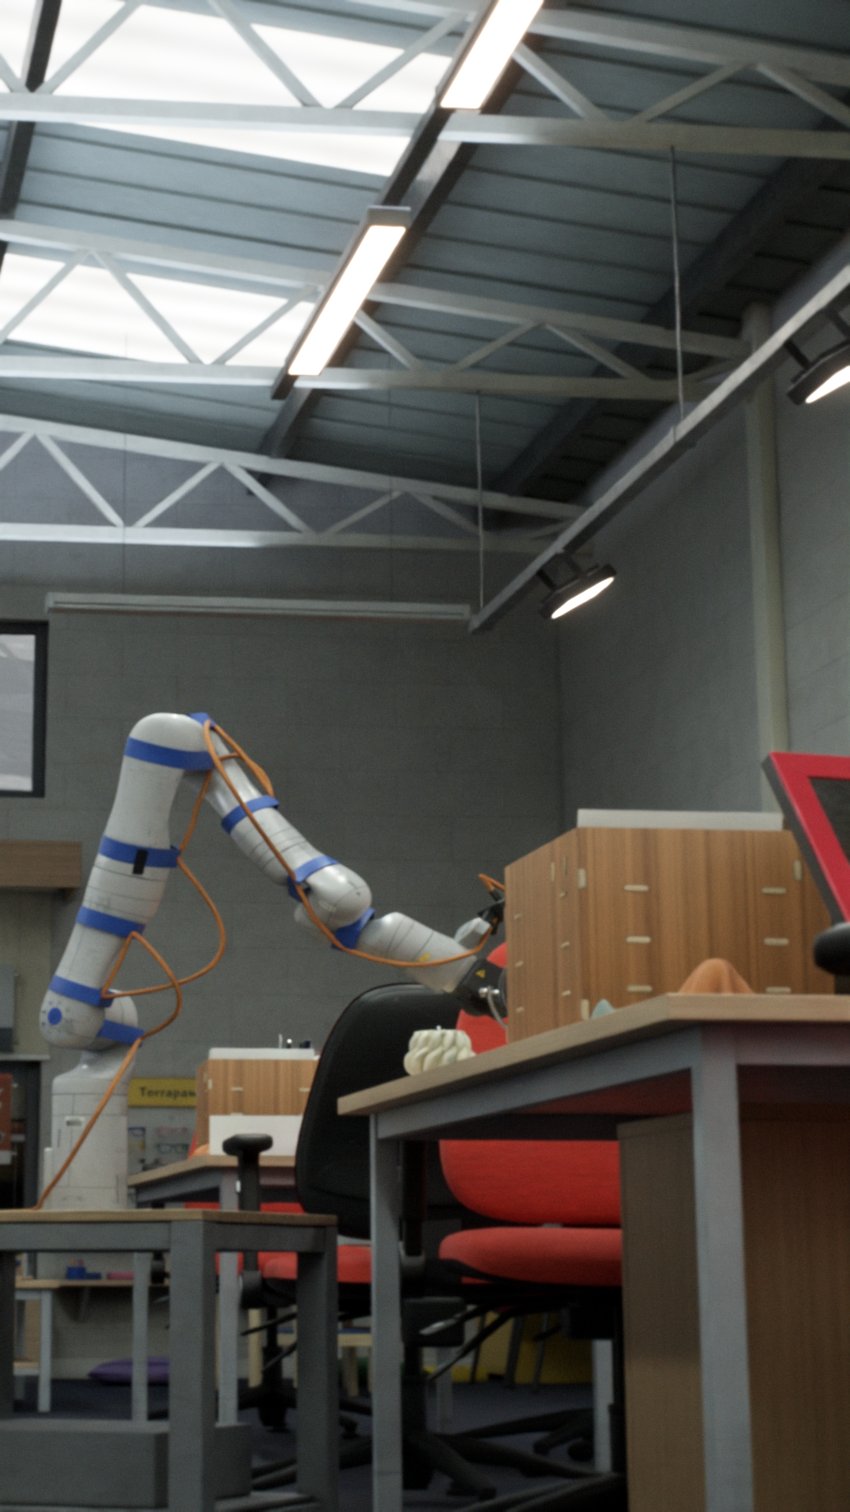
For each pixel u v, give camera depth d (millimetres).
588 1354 12186
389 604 11716
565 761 13524
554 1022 3345
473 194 10267
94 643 13444
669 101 8446
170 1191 6944
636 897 3266
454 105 7858
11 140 9987
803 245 10331
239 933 13207
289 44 9234
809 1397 2801
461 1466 5358
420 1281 4399
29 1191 12916
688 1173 3009
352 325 11259
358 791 13428
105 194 10711
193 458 13072
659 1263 3096
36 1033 12977
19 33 9413
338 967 13225
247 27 8341
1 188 10424
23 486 13580
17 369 10526
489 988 3818
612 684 12795
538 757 13569
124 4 8313
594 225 10395
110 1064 4006
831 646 10103
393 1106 3986
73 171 10536
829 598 10141
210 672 13478
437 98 7860
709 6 8654
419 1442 5502
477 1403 10181
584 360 11733
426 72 9304
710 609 11460
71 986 3987
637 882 3270
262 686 13491
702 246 10426
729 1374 2607
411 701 13560
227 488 13697
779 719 10516
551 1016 3359
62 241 10662
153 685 13431
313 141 9951
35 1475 3766
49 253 11382
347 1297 5478
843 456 10057
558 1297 4329
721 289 10794
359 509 13750
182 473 13688
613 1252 4191
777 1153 2853
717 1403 2600
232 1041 13089
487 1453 5560
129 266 11408
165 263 10726
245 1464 3946
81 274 11511
